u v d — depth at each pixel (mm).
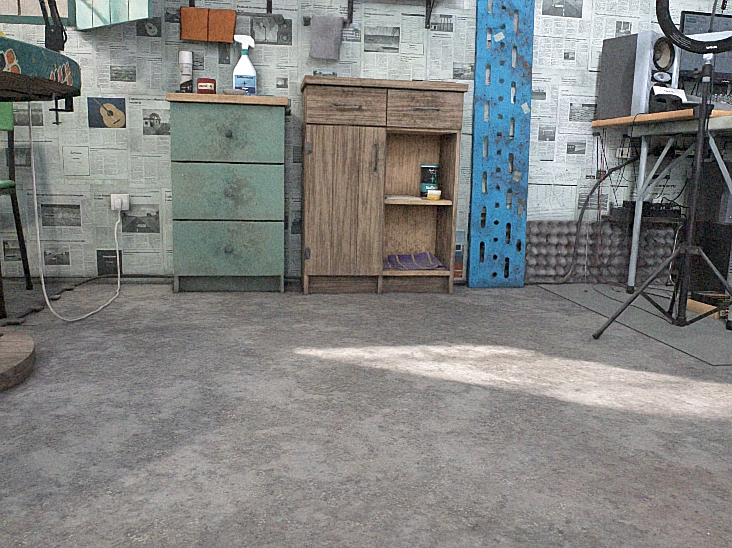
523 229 2745
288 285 2671
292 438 1180
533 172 2817
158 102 2511
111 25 2291
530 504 967
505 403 1388
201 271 2437
